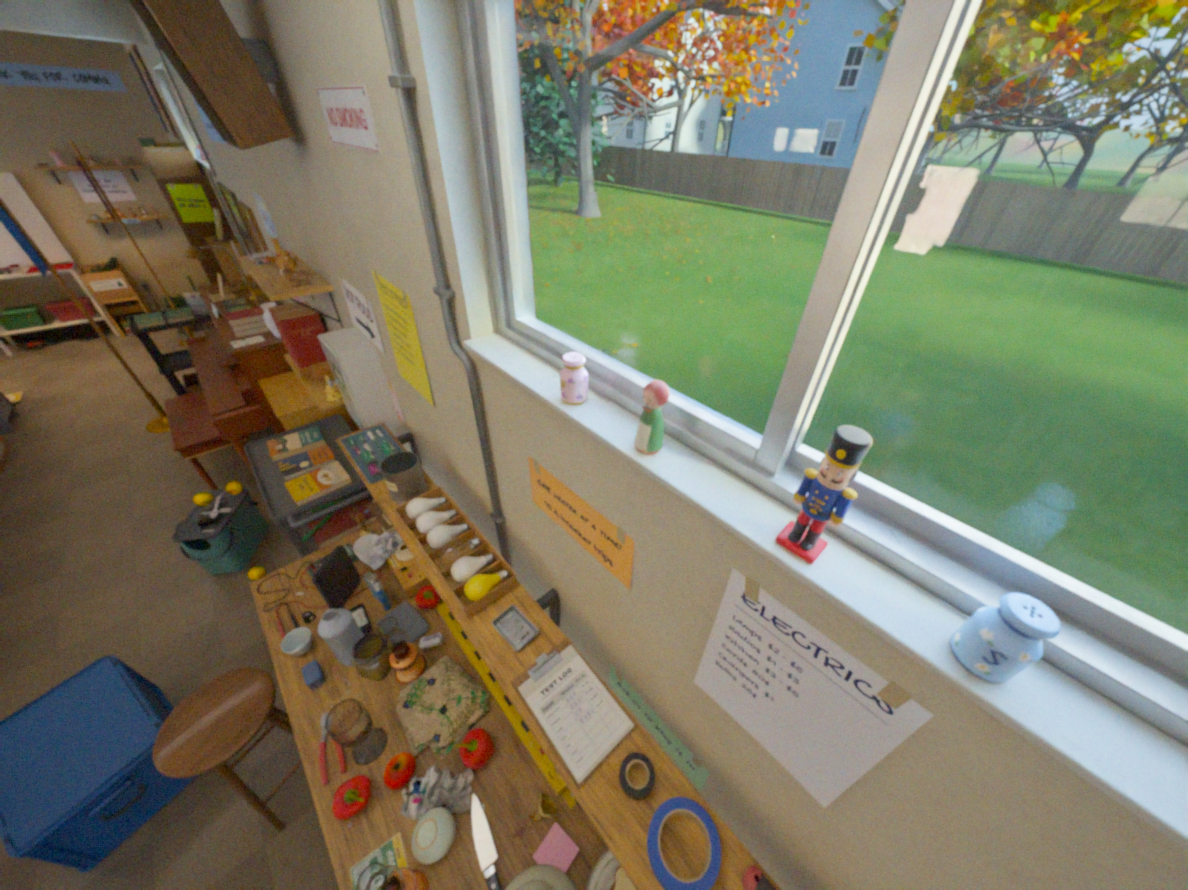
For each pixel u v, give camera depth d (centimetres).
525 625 93.1
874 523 44.5
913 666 38.5
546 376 71.0
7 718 160.1
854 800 52.0
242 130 99.6
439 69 58.8
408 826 98.9
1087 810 32.2
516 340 80.6
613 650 91.6
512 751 111.5
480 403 89.7
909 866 49.4
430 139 64.0
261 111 100.3
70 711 163.4
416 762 108.7
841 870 60.2
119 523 275.1
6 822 137.8
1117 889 32.9
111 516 279.4
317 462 202.6
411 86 60.5
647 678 84.1
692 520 53.7
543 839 98.1
